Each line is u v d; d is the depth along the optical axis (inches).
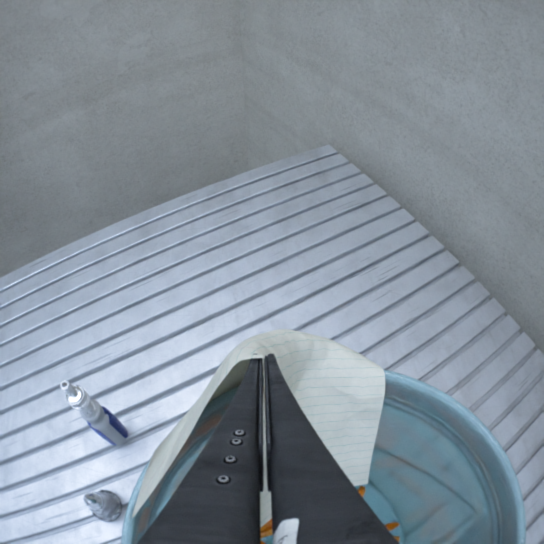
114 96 50.45
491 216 30.06
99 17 40.73
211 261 30.24
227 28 51.46
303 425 4.50
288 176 36.39
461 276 28.96
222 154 68.20
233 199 34.52
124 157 58.44
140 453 21.23
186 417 9.51
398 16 28.26
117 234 32.32
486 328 26.43
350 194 34.77
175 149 62.53
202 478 3.42
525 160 24.53
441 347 25.27
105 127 53.10
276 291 28.44
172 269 29.83
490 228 30.68
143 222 33.06
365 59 34.83
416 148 34.85
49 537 17.18
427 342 26.10
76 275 29.63
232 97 60.95
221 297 28.19
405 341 25.69
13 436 21.15
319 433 12.34
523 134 23.65
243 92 61.27
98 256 30.81
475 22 22.14
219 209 33.94
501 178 27.44
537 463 19.35
